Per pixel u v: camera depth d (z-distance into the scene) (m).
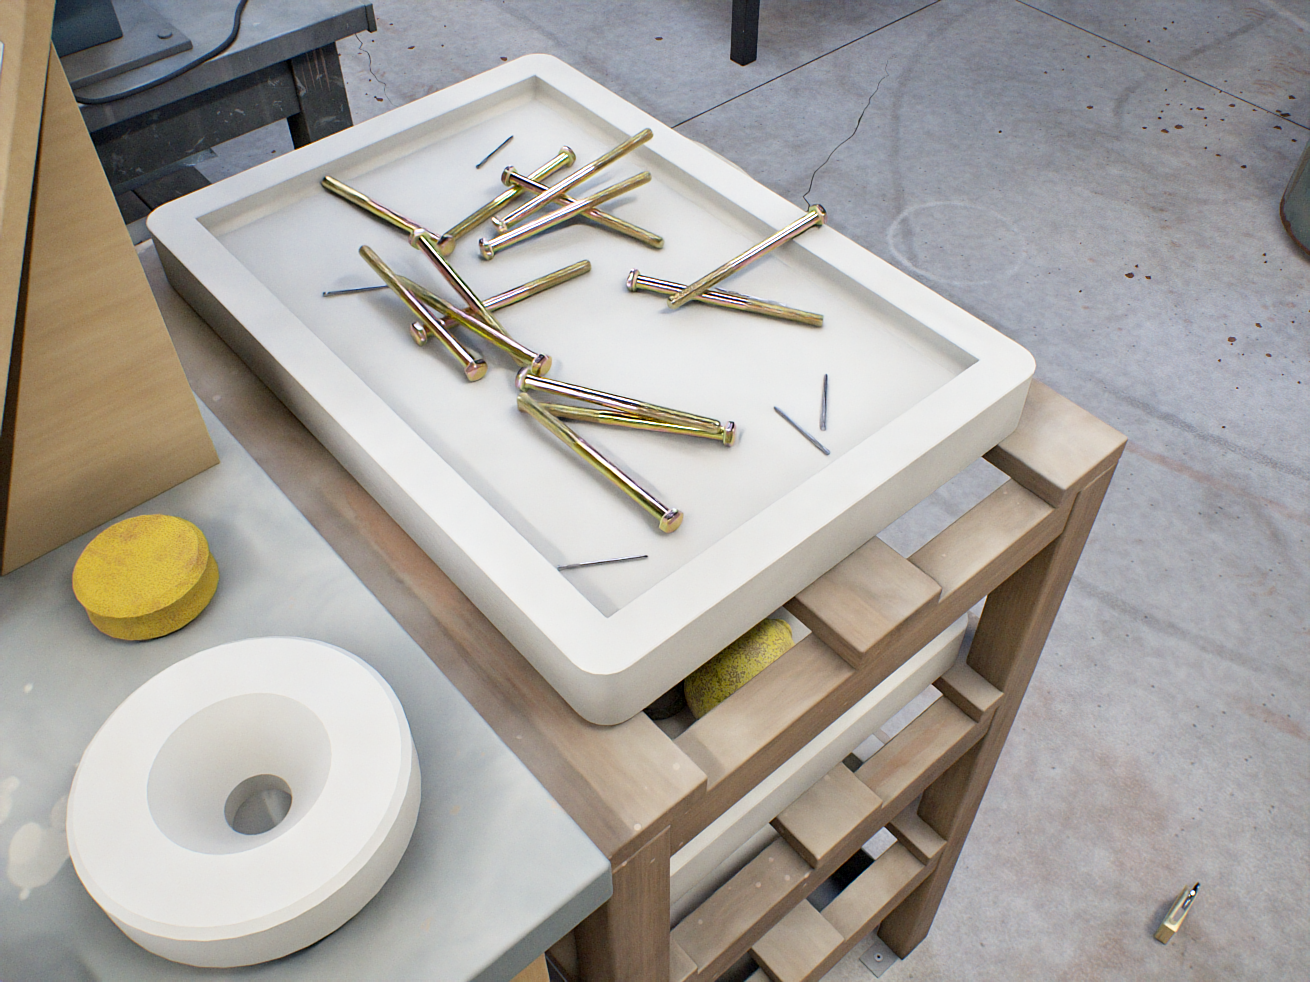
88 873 0.506
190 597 0.637
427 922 0.539
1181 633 1.674
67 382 0.628
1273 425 1.947
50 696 0.618
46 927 0.538
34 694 0.619
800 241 0.834
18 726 0.607
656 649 0.611
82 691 0.620
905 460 0.694
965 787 1.073
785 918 1.100
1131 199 2.366
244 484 0.716
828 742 0.866
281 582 0.667
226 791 0.564
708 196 0.887
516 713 0.646
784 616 0.962
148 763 0.540
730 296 0.806
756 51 2.710
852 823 0.883
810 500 0.674
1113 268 2.221
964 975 1.361
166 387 0.671
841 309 0.813
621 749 0.631
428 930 0.537
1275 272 2.212
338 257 0.852
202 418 0.700
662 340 0.792
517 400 0.734
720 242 0.863
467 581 0.674
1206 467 1.885
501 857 0.560
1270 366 2.041
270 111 1.650
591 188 0.908
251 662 0.576
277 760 0.570
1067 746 1.556
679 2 2.916
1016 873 1.442
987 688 0.960
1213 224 2.311
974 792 1.101
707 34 2.810
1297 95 2.625
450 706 0.614
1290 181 2.278
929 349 0.782
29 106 0.507
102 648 0.638
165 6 1.601
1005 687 0.952
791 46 2.772
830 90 2.642
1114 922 1.402
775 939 1.087
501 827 0.570
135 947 0.532
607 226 0.876
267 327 0.774
